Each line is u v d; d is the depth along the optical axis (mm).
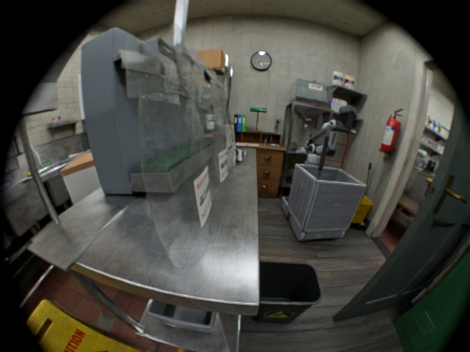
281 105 1969
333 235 1475
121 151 303
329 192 1189
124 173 334
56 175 745
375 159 1533
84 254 186
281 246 1477
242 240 252
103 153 302
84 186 649
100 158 310
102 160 313
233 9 1076
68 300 705
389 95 1087
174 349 670
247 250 234
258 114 2070
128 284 166
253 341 760
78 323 347
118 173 334
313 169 1551
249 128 2194
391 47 763
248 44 1482
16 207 415
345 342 701
